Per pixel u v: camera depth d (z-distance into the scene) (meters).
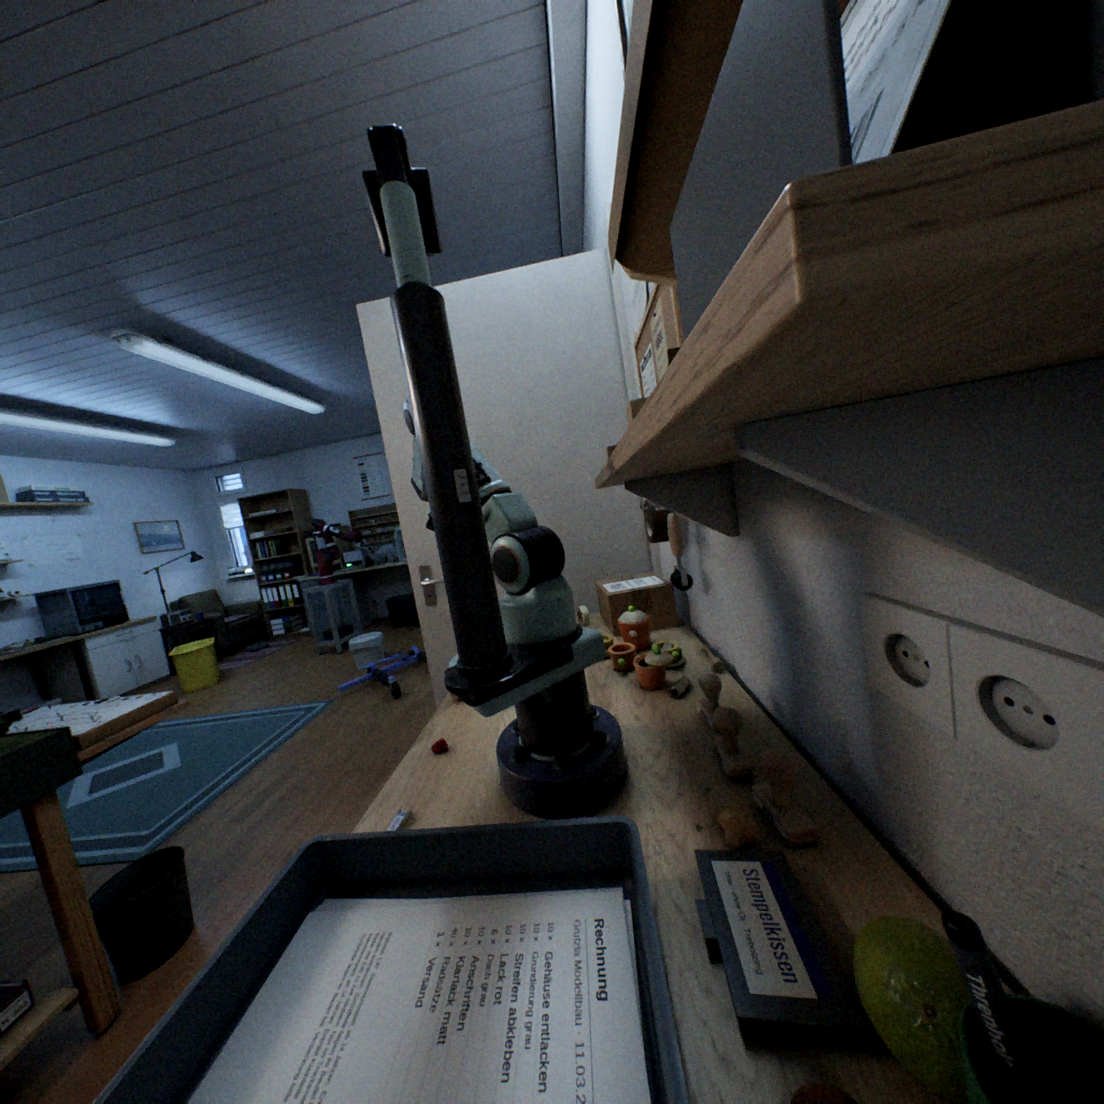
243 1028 0.273
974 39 0.088
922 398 0.152
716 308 0.080
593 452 1.285
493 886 0.351
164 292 1.902
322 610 4.815
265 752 2.310
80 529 4.156
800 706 0.469
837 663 0.381
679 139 0.344
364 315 1.296
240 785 2.022
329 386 3.353
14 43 0.964
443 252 1.954
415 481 0.751
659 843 0.371
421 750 0.596
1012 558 0.154
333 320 2.381
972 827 0.260
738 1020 0.235
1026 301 0.067
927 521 0.156
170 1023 0.248
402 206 0.345
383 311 1.290
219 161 1.328
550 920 0.310
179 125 1.202
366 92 1.198
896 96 0.084
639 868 0.294
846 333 0.068
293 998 0.286
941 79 0.096
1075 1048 0.158
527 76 1.228
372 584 5.381
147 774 2.287
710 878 0.314
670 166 0.372
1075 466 0.149
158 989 1.094
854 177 0.051
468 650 0.372
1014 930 0.242
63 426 2.984
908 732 0.303
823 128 0.079
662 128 0.337
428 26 1.066
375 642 3.551
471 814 0.448
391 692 2.814
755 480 0.493
